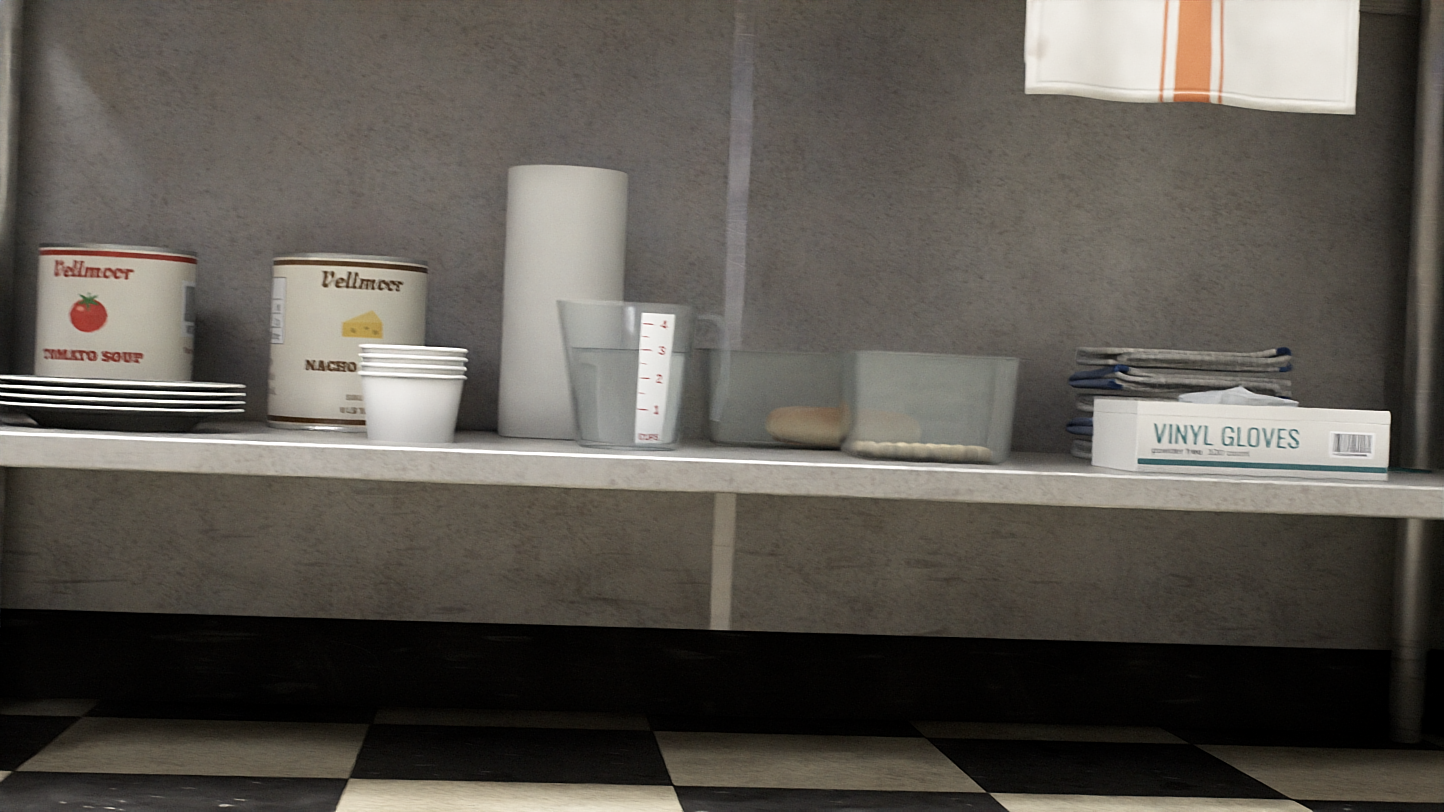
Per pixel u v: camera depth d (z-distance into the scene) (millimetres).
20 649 2322
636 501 2384
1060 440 2434
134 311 2086
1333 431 1929
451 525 2363
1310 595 2469
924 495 1813
